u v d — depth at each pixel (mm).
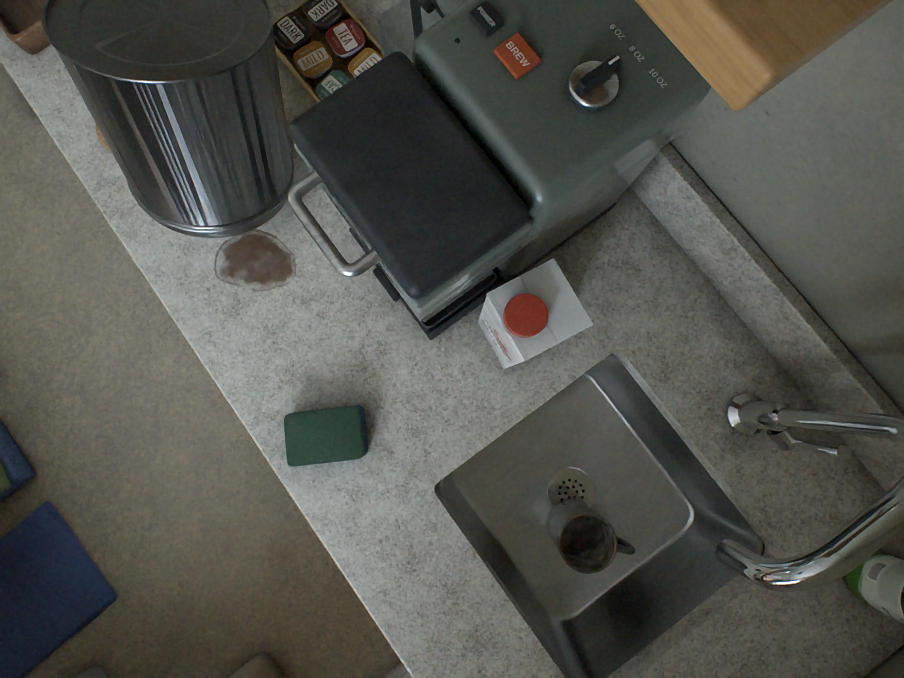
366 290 666
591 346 648
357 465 637
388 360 653
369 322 660
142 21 459
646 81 385
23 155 1690
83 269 1632
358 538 625
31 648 1475
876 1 153
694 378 639
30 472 1528
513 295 464
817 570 331
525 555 790
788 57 150
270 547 1502
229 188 545
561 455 808
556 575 784
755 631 599
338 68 702
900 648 595
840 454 503
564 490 800
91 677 1469
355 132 386
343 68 702
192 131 470
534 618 672
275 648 1465
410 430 641
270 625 1474
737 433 629
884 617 597
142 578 1501
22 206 1666
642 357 644
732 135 494
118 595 1497
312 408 648
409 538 624
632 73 386
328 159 384
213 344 662
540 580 784
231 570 1497
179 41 453
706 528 752
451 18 398
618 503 796
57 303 1619
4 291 1629
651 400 667
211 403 1563
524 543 792
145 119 452
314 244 676
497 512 799
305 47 676
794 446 567
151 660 1470
